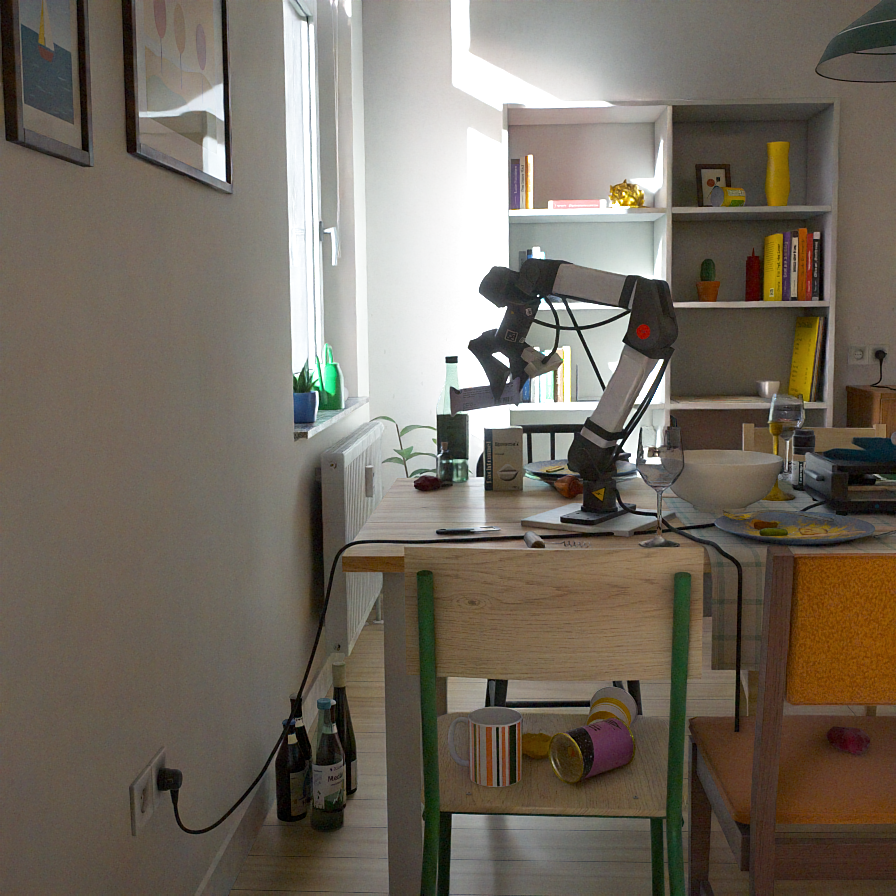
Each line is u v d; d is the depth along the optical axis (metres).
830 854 1.502
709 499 2.161
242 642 2.415
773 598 1.414
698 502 2.188
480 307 4.502
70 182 1.481
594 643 1.506
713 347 4.446
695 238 4.401
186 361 2.011
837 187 3.999
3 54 1.275
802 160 4.342
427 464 4.588
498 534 2.020
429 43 4.394
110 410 1.628
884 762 1.666
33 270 1.365
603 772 1.700
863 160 4.347
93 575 1.558
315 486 3.321
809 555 1.433
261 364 2.614
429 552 1.522
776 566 1.402
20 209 1.328
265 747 2.630
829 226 4.043
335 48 4.106
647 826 2.507
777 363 4.438
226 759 2.272
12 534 1.304
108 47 1.620
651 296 1.978
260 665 2.585
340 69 4.114
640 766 1.721
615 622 1.503
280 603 2.812
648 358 2.010
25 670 1.336
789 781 1.614
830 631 1.434
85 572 1.528
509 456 2.516
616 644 1.506
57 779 1.427
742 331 4.432
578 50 4.364
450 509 2.285
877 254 4.385
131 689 1.709
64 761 1.450
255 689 2.533
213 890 2.119
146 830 1.772
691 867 1.898
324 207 4.176
